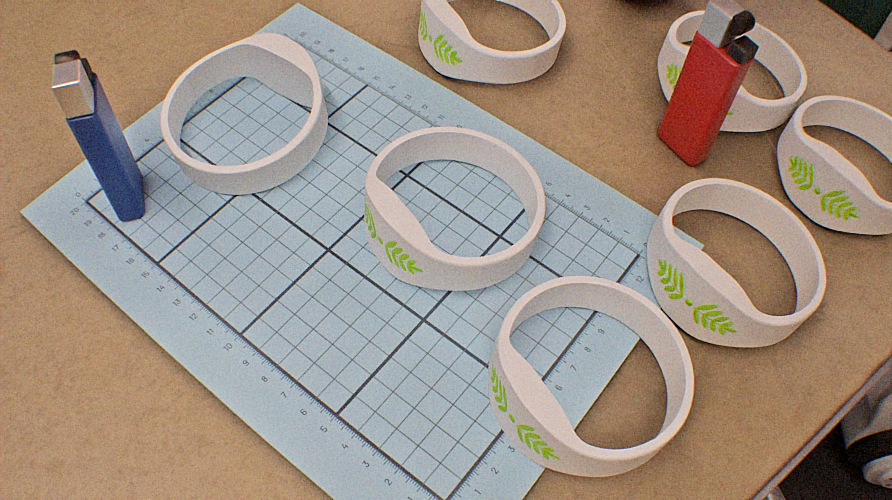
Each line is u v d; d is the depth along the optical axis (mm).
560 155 336
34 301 288
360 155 328
